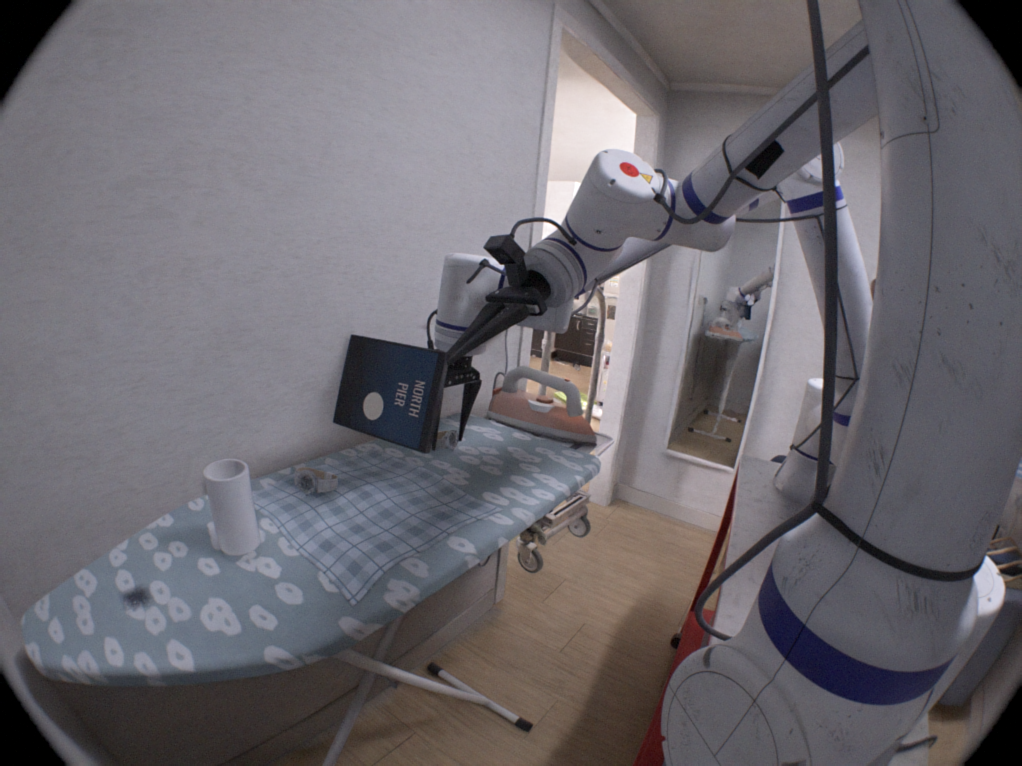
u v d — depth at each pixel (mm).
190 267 571
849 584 169
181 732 607
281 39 550
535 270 665
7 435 338
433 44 811
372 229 849
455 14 823
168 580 419
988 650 657
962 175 110
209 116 511
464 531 645
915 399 149
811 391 957
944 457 135
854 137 1494
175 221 528
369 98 742
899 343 159
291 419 800
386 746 980
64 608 295
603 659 1402
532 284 650
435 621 1357
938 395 138
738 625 578
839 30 943
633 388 2383
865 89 278
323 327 816
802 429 981
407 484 757
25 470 370
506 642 1461
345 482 734
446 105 903
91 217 408
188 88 461
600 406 4216
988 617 179
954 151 110
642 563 1972
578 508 1969
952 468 132
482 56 937
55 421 418
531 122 1163
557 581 1822
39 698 213
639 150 1993
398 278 940
